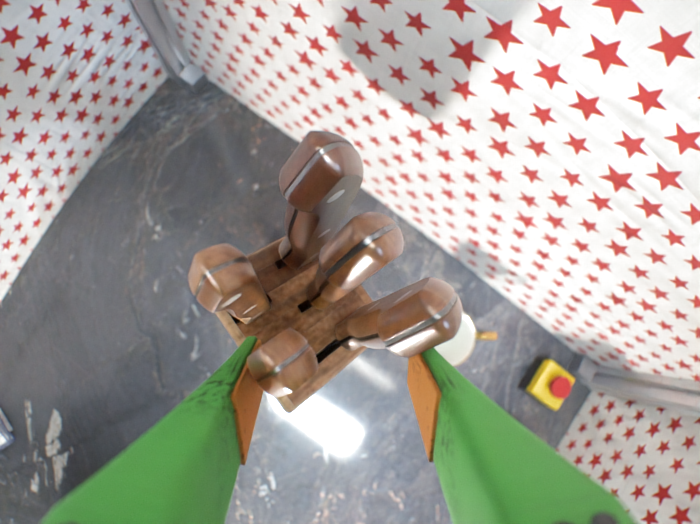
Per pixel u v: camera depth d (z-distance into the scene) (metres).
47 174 0.572
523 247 0.509
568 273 0.483
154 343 0.652
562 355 0.722
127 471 0.058
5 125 0.435
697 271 0.299
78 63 0.487
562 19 0.204
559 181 0.345
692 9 0.148
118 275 0.657
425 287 0.102
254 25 0.435
